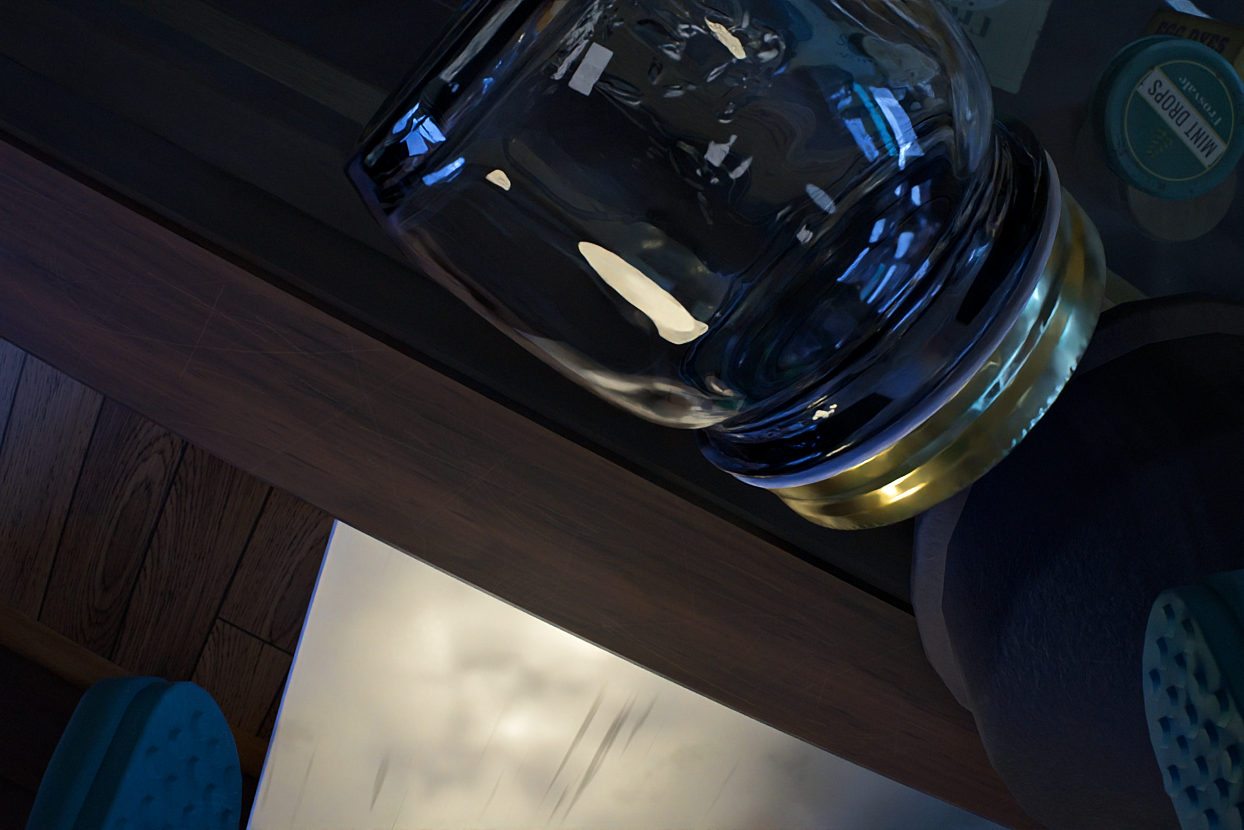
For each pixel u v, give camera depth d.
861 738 0.266
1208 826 0.079
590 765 0.485
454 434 0.235
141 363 0.231
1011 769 0.200
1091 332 0.154
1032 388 0.151
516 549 0.247
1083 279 0.154
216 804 0.100
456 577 0.252
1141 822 0.174
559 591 0.251
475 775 0.491
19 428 1.461
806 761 0.479
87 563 1.553
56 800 0.084
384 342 0.227
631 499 0.240
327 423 0.235
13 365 1.418
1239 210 1.087
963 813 0.491
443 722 0.478
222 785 0.103
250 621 1.580
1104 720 0.175
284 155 0.247
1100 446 0.190
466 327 0.248
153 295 0.224
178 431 0.238
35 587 1.580
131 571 1.554
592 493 0.240
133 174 0.223
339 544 0.441
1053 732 0.185
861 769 0.481
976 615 0.204
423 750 0.486
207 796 0.099
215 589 1.559
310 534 1.509
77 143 0.221
